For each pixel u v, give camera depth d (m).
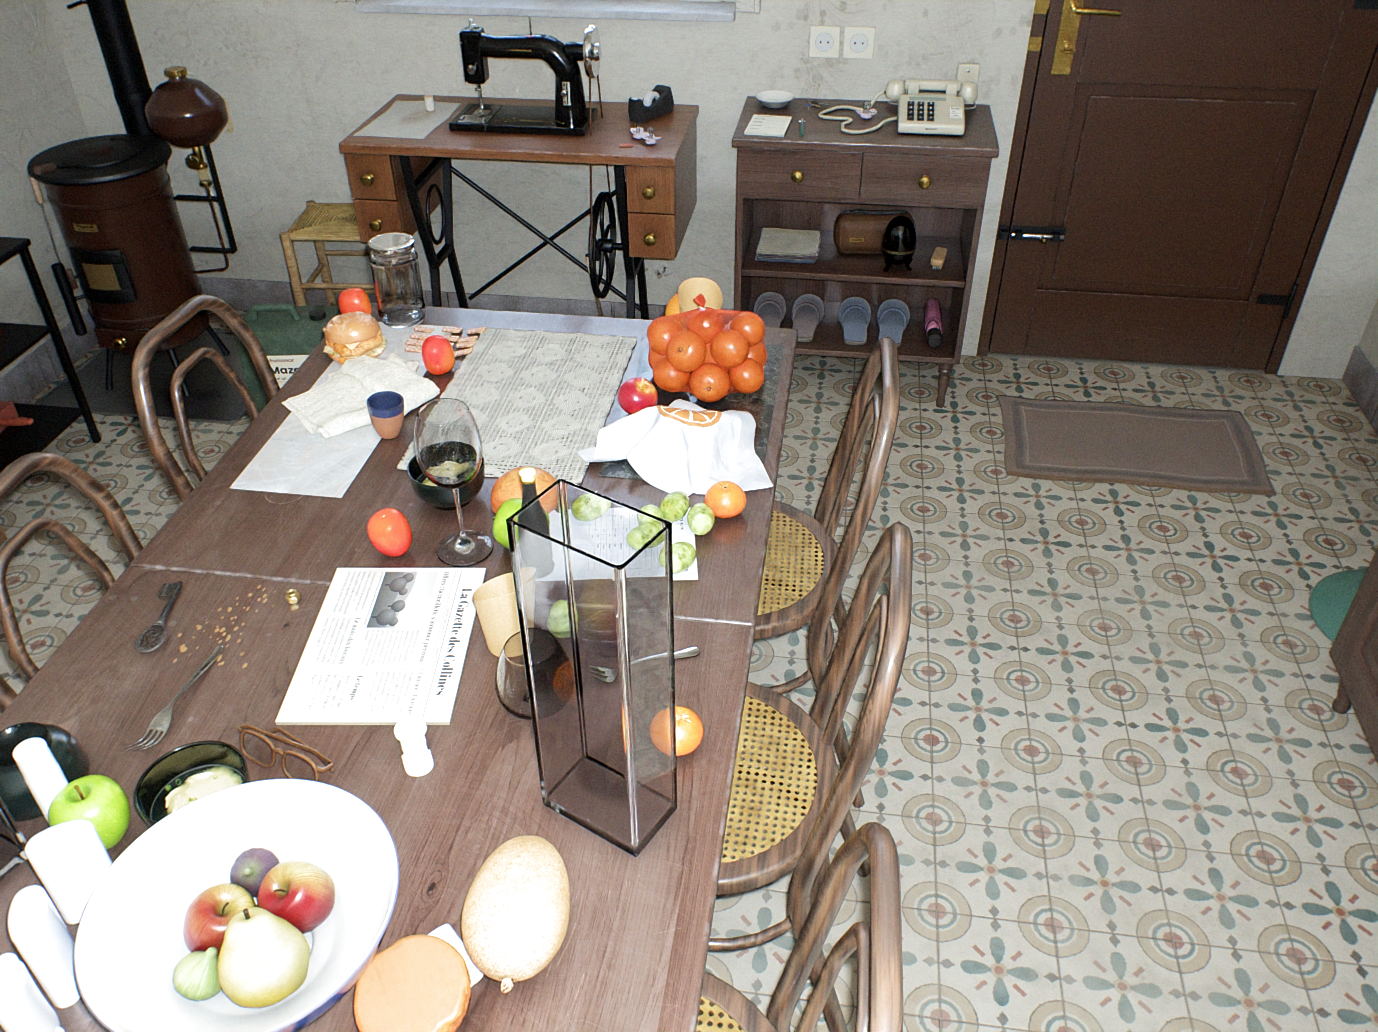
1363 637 2.201
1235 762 2.262
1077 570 2.749
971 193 2.926
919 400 3.398
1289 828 2.130
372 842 1.131
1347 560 2.767
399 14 3.246
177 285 3.324
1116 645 2.534
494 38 2.990
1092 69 3.056
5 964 0.973
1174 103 3.080
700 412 1.760
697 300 1.890
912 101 2.963
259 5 3.292
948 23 3.038
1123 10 2.959
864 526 1.774
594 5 3.174
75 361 3.635
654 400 1.876
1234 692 2.415
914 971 1.904
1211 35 2.963
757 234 3.385
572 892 1.161
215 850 1.150
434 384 1.952
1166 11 2.945
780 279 3.520
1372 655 2.154
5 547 1.571
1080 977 1.892
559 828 1.225
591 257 3.180
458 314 2.217
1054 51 3.043
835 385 3.473
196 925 1.057
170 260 3.279
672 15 3.105
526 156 2.956
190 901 1.119
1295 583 2.700
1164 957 1.920
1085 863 2.072
